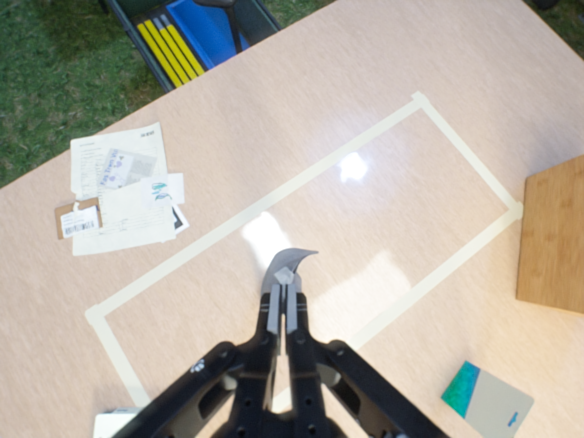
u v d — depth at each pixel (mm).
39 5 1562
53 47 1492
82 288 491
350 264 521
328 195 548
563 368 496
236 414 83
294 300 141
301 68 609
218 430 85
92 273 497
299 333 118
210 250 515
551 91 626
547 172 520
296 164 559
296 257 318
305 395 89
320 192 549
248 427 80
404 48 633
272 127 575
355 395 111
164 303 491
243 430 80
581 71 642
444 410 473
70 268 497
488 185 568
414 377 482
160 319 485
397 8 658
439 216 549
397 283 517
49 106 1427
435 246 535
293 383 93
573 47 1659
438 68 625
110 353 470
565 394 486
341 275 515
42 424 442
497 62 636
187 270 505
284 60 612
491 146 588
